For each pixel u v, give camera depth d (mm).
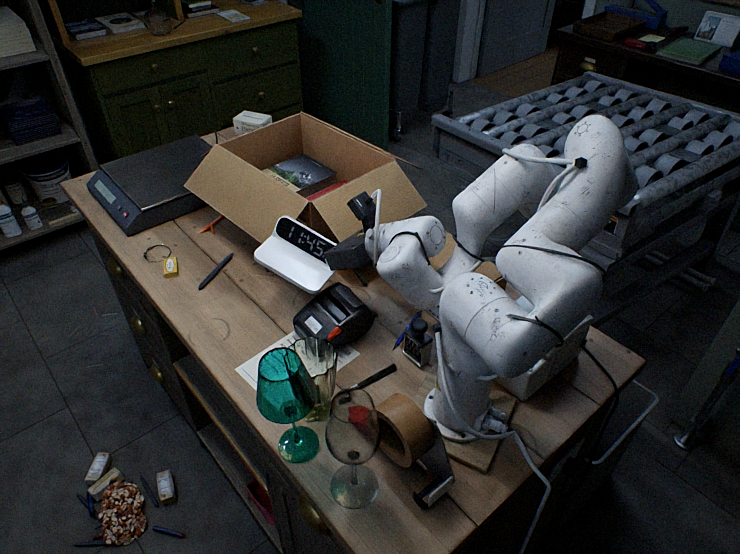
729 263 2688
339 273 1321
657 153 1929
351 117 3450
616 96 2404
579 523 1713
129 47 2522
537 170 868
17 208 2836
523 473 926
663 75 3221
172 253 1379
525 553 1562
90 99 2692
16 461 1873
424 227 943
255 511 1638
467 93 4277
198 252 1383
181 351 1613
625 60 2865
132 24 2705
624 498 1775
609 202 766
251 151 1505
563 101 2412
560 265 738
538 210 839
